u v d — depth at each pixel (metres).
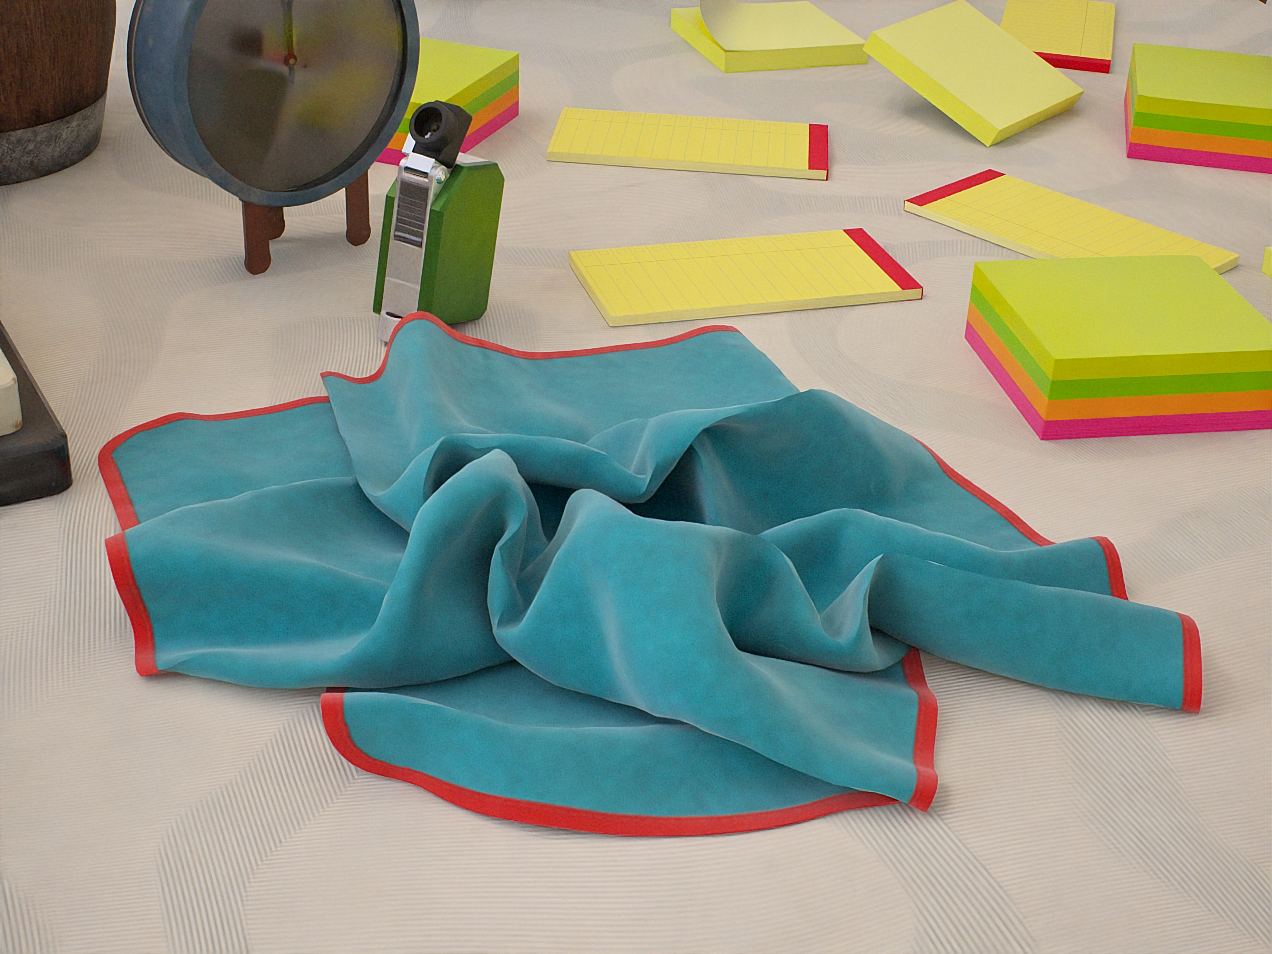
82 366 0.608
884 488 0.542
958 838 0.423
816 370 0.628
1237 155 0.813
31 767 0.431
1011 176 0.785
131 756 0.436
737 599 0.470
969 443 0.588
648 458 0.511
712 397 0.603
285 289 0.667
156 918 0.390
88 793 0.424
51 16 0.713
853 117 0.857
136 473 0.547
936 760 0.448
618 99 0.865
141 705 0.453
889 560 0.463
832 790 0.434
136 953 0.381
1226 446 0.593
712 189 0.770
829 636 0.472
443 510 0.457
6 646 0.472
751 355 0.619
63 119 0.742
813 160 0.792
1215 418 0.599
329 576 0.474
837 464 0.531
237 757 0.438
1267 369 0.593
